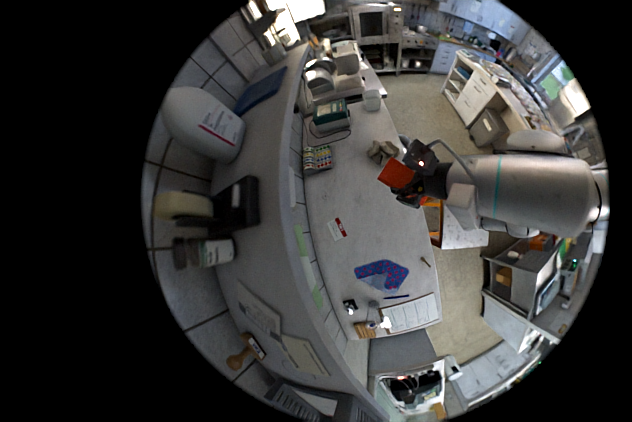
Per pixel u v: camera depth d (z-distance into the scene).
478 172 0.129
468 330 1.098
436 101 1.778
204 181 0.131
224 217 0.105
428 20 0.903
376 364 0.485
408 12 0.786
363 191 0.618
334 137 0.679
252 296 0.103
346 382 0.074
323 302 0.465
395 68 1.765
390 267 0.551
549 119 0.835
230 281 0.109
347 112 0.633
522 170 0.082
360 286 0.541
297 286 0.111
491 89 0.861
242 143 0.151
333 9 0.577
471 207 0.128
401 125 1.689
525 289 0.560
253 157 0.142
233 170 0.142
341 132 0.683
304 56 0.217
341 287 0.542
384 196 0.611
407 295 0.517
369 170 0.635
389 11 0.620
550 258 0.450
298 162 0.613
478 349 0.946
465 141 1.622
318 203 0.617
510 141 0.125
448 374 0.641
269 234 0.122
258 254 0.118
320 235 0.590
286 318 0.102
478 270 1.297
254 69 0.224
